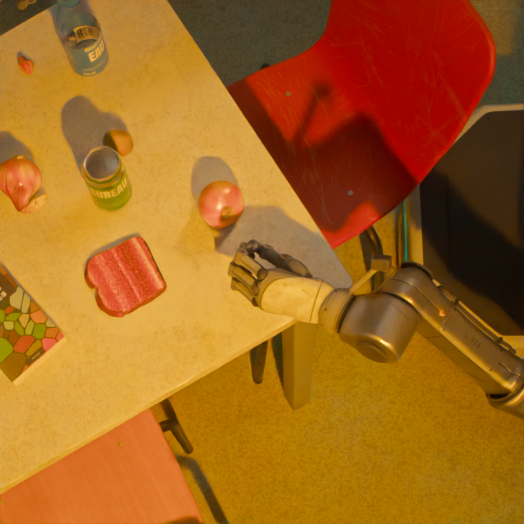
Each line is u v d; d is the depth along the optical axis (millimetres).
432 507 2227
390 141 1912
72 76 1731
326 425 2296
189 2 2586
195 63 1709
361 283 1438
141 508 1842
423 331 1481
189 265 1627
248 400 2330
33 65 1744
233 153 1663
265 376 2338
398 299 1418
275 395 2325
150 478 1853
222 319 1600
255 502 2274
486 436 2249
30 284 1652
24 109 1727
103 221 1662
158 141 1684
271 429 2308
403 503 2236
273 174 1646
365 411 2293
